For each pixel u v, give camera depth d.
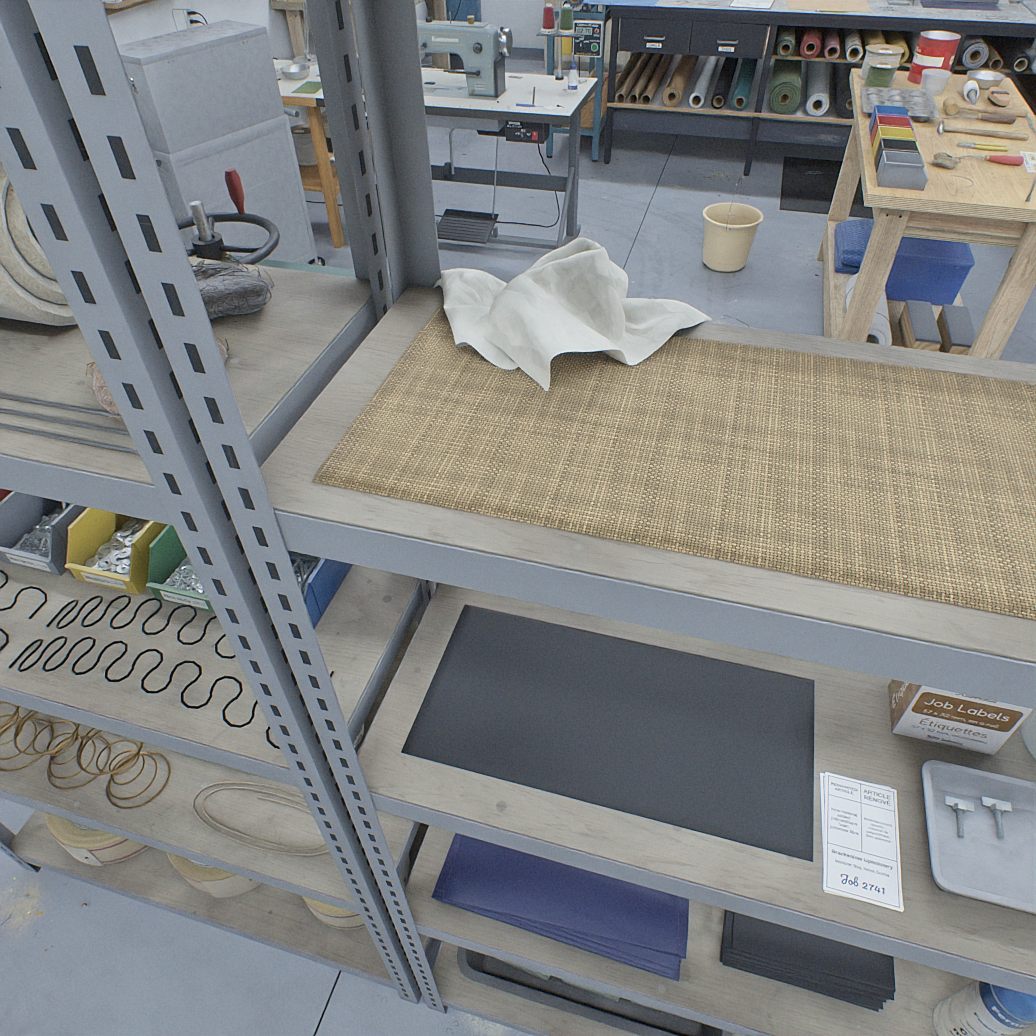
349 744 0.749
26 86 0.351
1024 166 2.456
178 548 1.055
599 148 5.112
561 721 0.887
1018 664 0.428
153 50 2.827
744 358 0.650
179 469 0.520
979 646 0.433
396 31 0.607
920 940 0.712
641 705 0.900
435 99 3.423
